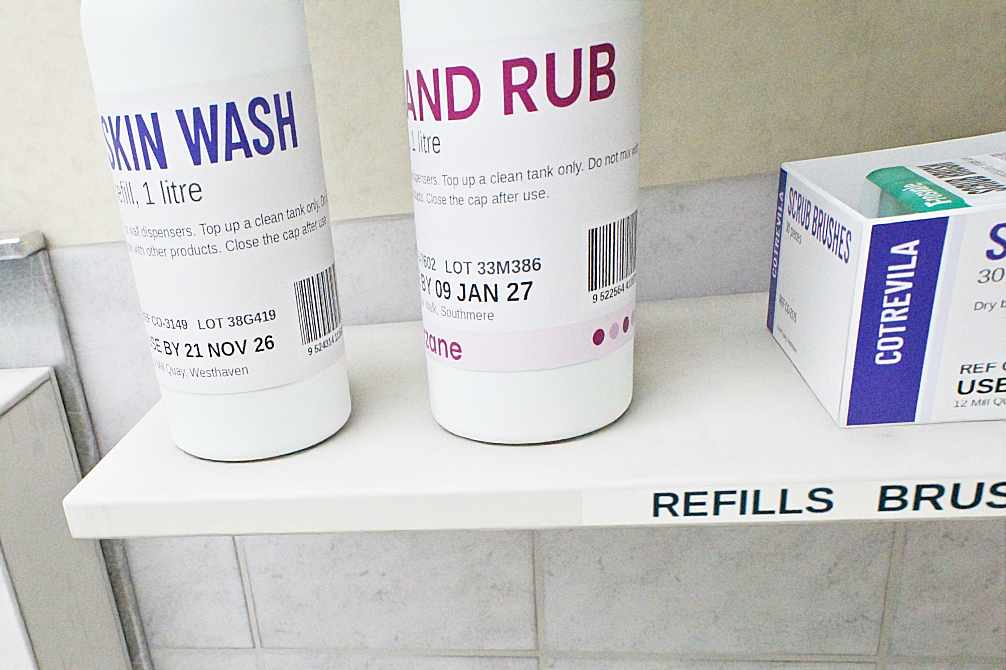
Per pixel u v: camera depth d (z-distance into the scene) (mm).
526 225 355
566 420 388
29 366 637
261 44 355
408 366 508
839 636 626
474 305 375
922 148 440
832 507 346
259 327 391
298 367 404
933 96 490
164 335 404
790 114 503
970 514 339
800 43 489
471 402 395
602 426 398
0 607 583
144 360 632
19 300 617
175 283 387
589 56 334
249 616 711
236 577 696
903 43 482
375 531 387
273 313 391
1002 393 357
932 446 350
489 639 678
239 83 355
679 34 496
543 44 329
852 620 619
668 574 629
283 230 381
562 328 371
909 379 360
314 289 399
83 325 630
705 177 523
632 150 361
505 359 379
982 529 578
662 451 376
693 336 489
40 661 607
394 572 668
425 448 409
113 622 706
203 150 361
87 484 421
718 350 466
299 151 378
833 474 343
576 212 354
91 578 674
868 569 602
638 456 374
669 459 369
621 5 335
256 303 387
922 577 598
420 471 388
